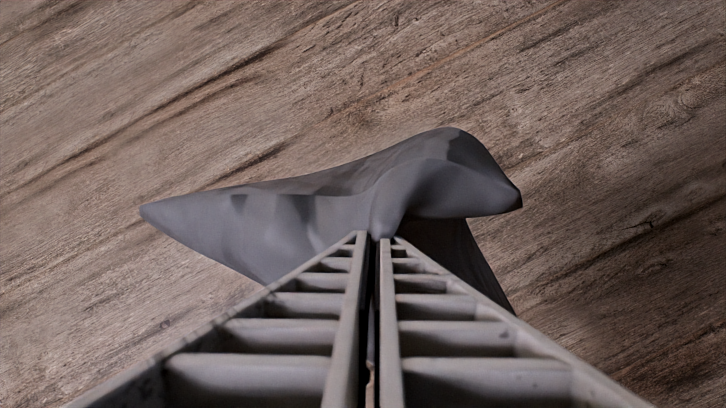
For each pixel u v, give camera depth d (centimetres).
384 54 57.6
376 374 8.6
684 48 53.2
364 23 58.6
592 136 52.8
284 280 9.4
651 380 47.9
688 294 48.8
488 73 55.5
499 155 53.8
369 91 57.0
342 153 56.1
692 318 48.4
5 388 56.5
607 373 48.6
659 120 52.2
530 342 6.9
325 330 7.3
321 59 58.5
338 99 57.3
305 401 6.2
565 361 6.2
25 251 59.2
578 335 49.5
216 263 55.8
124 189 58.9
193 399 6.2
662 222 50.4
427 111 55.7
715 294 48.5
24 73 63.7
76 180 59.9
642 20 54.3
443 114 55.4
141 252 57.2
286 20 60.0
